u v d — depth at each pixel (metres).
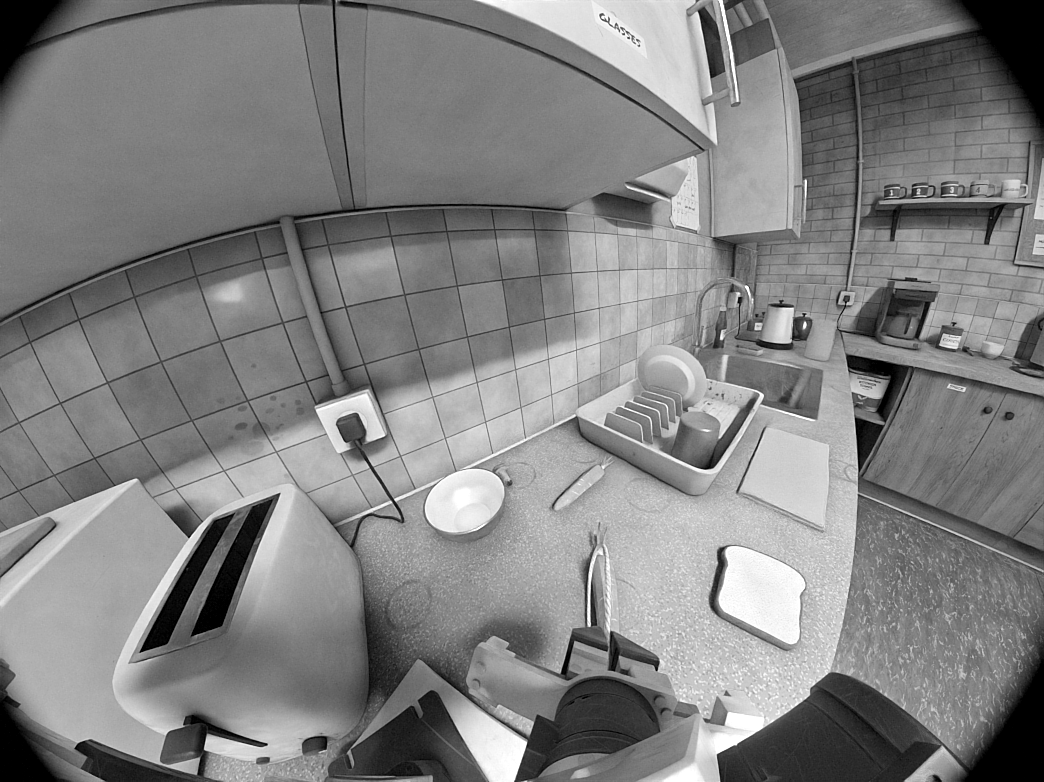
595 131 0.214
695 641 0.190
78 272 0.120
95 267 0.134
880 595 0.479
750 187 0.700
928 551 0.473
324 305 0.328
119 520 0.135
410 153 0.214
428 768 0.102
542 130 0.209
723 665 0.160
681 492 0.383
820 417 0.451
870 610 0.462
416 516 0.433
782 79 0.429
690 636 0.196
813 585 0.187
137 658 0.067
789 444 0.398
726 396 0.583
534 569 0.313
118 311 0.173
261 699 0.094
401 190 0.292
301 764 0.110
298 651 0.135
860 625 0.445
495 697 0.098
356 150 0.184
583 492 0.432
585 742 0.055
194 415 0.260
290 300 0.301
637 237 0.640
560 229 0.503
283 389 0.326
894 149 0.507
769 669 0.140
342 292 0.336
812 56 0.799
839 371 0.627
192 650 0.087
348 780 0.058
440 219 0.378
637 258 0.663
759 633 0.167
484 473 0.445
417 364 0.431
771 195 0.652
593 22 0.105
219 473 0.294
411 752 0.126
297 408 0.343
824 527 0.237
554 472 0.496
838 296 1.039
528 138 0.222
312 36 0.069
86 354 0.155
